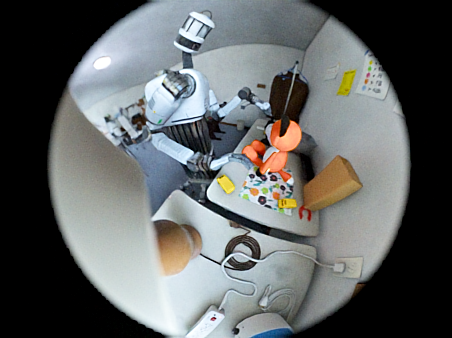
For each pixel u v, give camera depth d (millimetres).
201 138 547
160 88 180
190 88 237
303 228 236
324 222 217
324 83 312
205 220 285
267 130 321
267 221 280
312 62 387
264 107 398
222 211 952
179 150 324
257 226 823
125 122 1261
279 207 301
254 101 398
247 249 214
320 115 441
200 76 264
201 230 257
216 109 617
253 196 355
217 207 984
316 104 492
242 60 1117
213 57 1203
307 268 117
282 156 341
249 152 454
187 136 499
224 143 1887
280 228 258
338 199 162
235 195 361
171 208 302
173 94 207
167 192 1067
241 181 409
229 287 117
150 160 1513
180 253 103
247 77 1396
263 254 196
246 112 2081
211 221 284
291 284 91
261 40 591
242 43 778
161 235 100
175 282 105
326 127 369
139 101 2250
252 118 2131
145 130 284
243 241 235
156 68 1227
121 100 1471
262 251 204
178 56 1033
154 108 215
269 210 310
